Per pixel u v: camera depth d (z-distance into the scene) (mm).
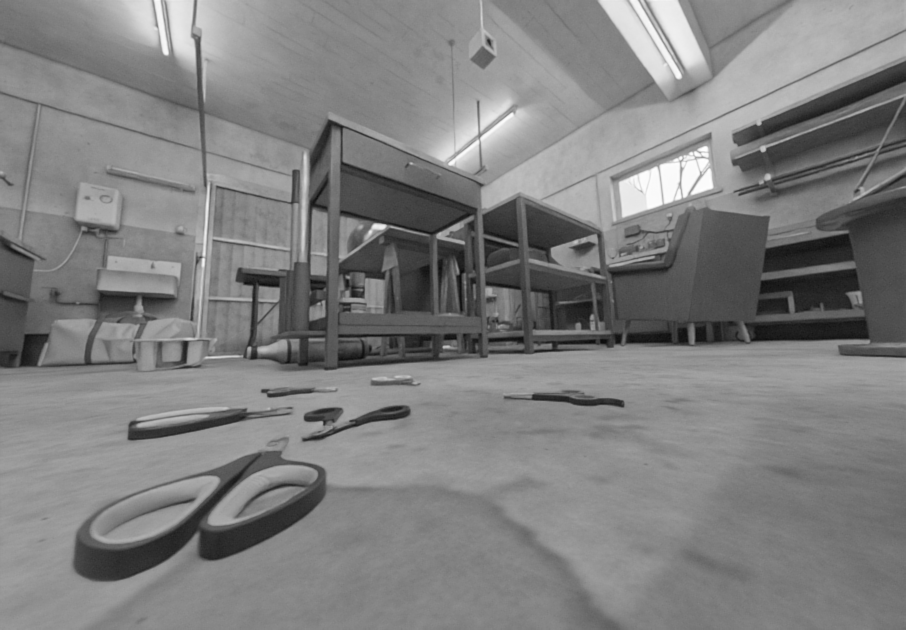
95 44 2741
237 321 3554
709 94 2965
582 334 1830
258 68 3029
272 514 112
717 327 2755
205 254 3374
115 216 2901
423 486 147
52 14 2489
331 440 224
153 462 192
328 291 934
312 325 1193
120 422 308
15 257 2042
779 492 130
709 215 1776
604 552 97
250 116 3646
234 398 438
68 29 2607
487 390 432
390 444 211
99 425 298
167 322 2344
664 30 2469
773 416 248
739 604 77
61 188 2821
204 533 101
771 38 2643
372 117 3730
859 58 2266
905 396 304
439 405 338
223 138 3661
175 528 104
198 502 120
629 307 2232
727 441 194
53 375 1126
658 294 2016
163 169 3286
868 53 2235
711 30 2804
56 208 2789
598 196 3794
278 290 3857
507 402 342
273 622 76
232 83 3189
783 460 163
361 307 1065
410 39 2792
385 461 180
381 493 141
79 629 76
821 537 101
